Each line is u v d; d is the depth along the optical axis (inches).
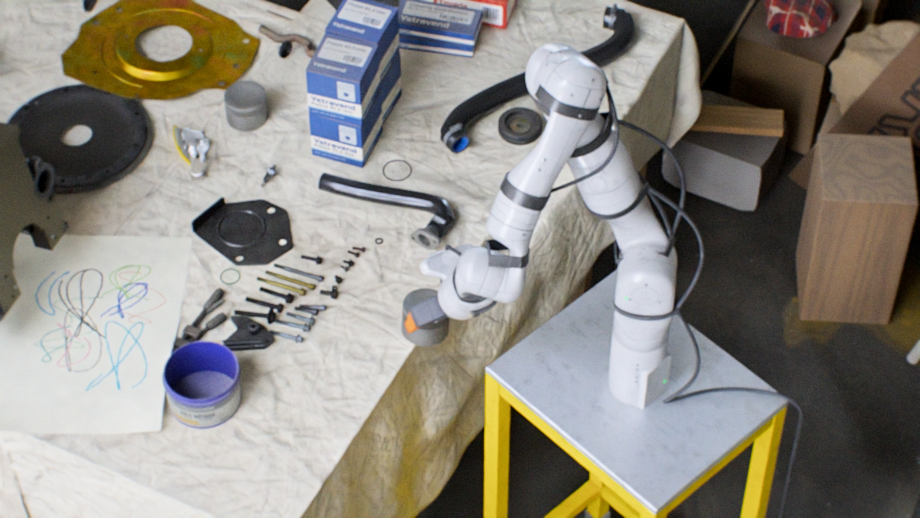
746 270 183.01
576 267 155.87
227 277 142.08
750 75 189.88
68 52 156.33
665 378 132.12
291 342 138.19
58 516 138.87
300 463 131.51
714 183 186.58
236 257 143.22
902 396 173.56
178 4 160.88
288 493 129.95
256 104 150.08
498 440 139.56
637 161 163.44
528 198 115.04
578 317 137.57
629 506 156.40
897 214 168.03
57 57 156.98
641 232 124.15
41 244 138.23
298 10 206.27
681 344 136.01
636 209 120.58
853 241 170.88
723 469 168.52
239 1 161.26
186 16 159.84
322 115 146.24
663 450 130.23
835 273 174.10
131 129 150.84
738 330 178.38
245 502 129.50
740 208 187.01
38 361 137.02
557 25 159.37
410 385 139.52
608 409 132.41
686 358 135.22
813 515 165.51
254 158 149.76
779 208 188.05
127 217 145.81
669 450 130.23
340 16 147.02
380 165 149.28
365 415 133.93
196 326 138.78
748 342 177.49
